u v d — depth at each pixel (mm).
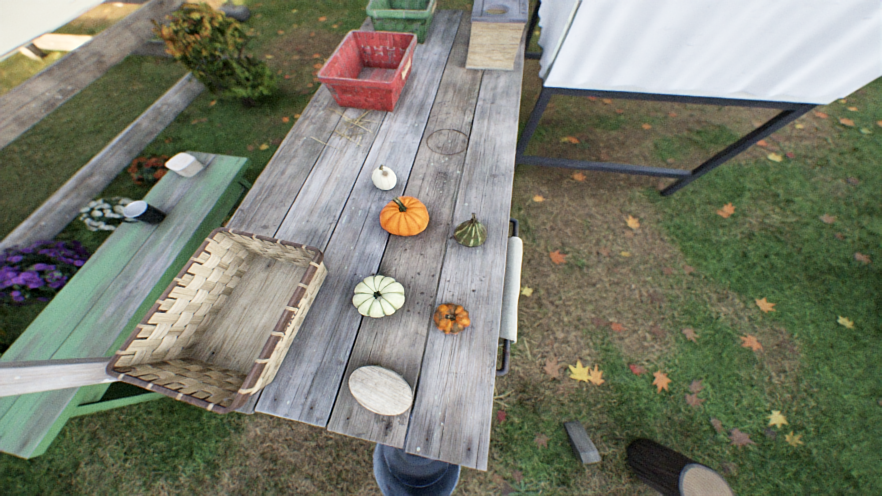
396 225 564
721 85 942
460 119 815
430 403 462
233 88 1770
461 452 429
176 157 1251
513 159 728
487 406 457
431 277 573
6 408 826
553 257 1433
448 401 463
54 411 817
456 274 574
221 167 1291
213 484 1030
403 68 780
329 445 1076
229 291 563
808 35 783
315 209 671
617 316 1278
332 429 450
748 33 797
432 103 860
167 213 1168
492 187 684
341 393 475
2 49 274
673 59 883
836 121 1841
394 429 446
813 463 989
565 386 1145
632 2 778
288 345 511
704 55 861
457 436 439
